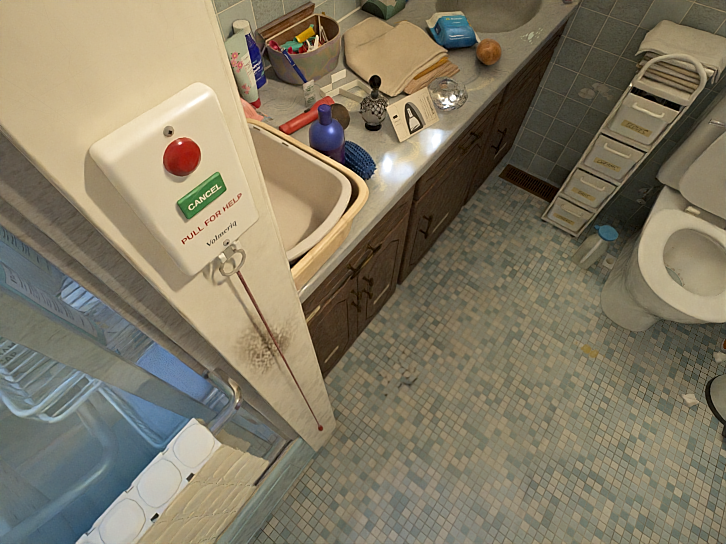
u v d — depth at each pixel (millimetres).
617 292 1555
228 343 397
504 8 1542
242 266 342
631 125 1344
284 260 410
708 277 1406
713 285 1373
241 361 446
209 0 197
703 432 1403
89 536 352
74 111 169
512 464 1336
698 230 1376
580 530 1242
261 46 1063
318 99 1072
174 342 359
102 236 231
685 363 1535
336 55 1106
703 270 1430
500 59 1191
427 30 1266
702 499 1295
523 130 1912
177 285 285
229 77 231
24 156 177
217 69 215
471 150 1312
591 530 1243
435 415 1412
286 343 533
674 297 1218
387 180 923
